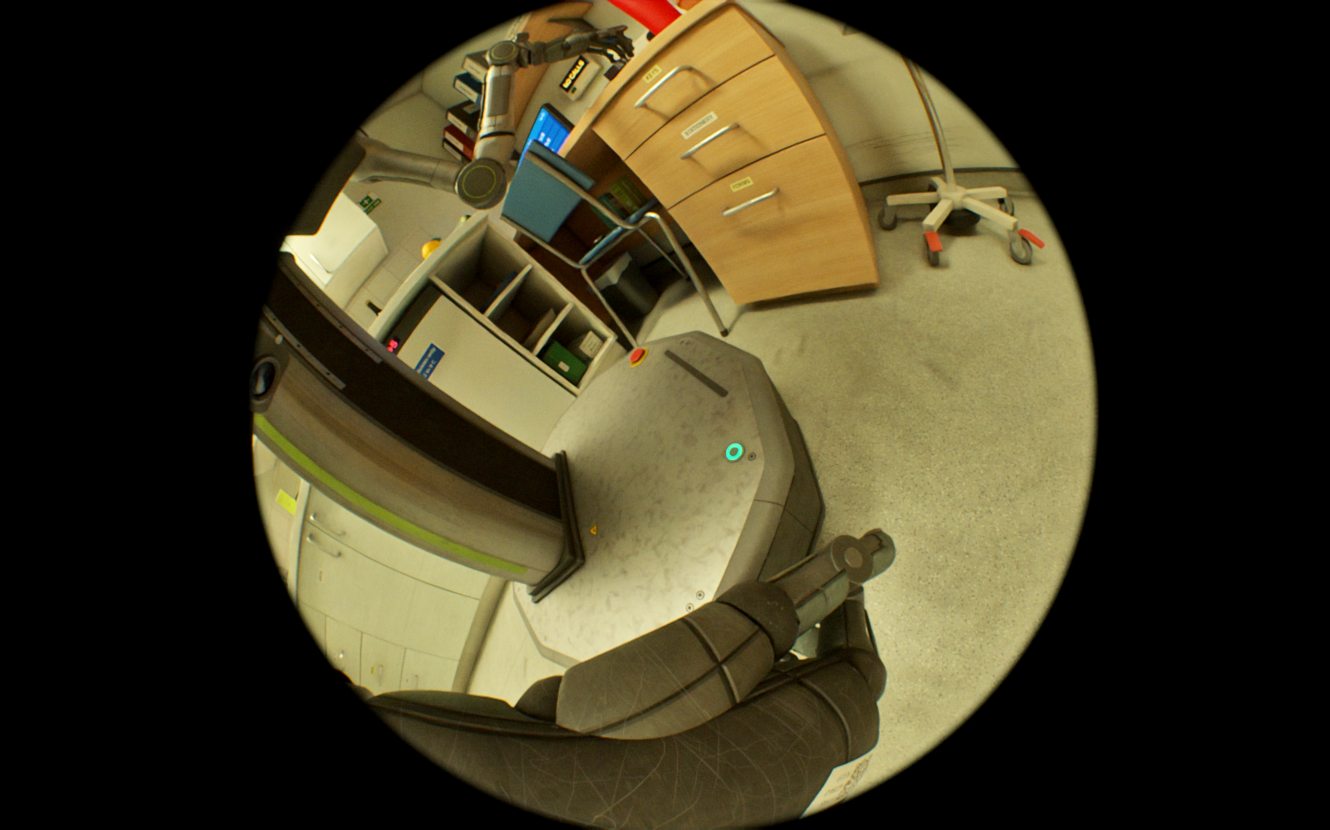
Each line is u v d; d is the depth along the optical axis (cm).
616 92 28.7
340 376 15.1
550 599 29.8
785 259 55.3
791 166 34.6
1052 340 15.8
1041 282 17.8
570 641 23.7
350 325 19.1
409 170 21.4
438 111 58.0
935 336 37.5
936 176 42.6
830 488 40.1
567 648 23.2
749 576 18.7
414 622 51.9
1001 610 11.2
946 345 35.1
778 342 66.6
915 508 28.7
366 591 40.9
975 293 32.4
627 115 34.3
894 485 32.8
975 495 22.4
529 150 40.3
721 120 31.0
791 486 22.7
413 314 59.8
